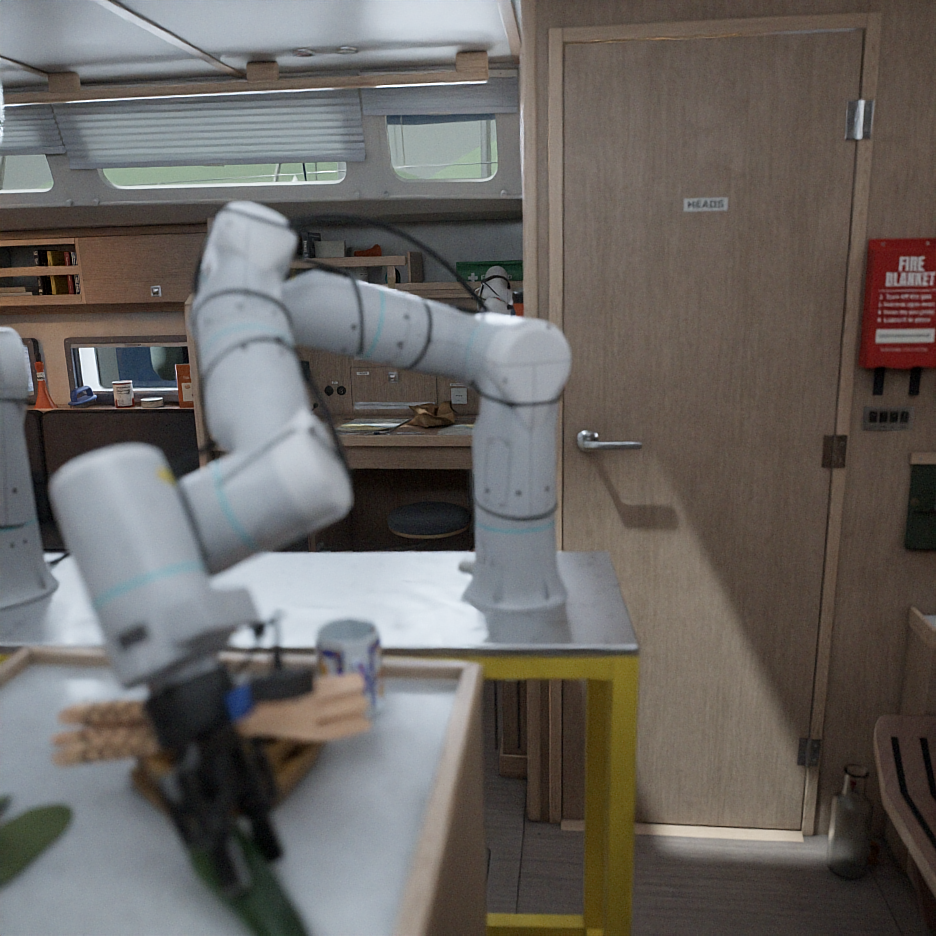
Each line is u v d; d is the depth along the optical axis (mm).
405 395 3240
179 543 704
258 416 800
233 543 772
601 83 1717
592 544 1955
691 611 1966
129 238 3068
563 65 1742
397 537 3391
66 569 1451
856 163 1695
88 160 2653
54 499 705
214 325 897
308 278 1113
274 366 856
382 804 805
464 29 2064
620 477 1910
